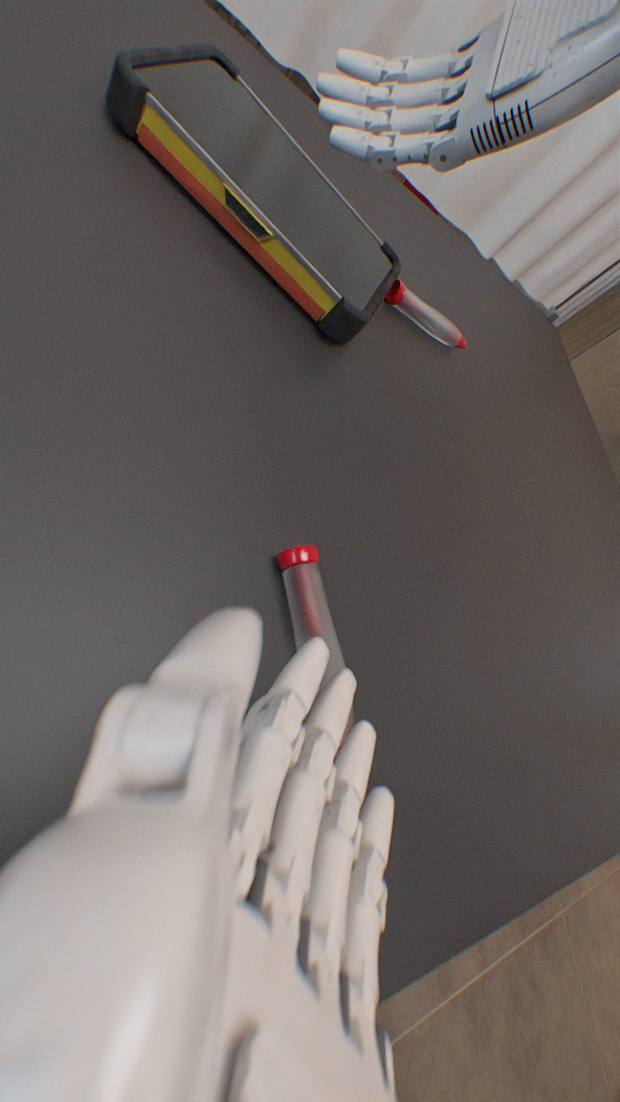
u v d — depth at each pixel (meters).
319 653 0.163
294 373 0.335
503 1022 1.207
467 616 0.358
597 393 2.006
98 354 0.239
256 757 0.119
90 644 0.187
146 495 0.227
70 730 0.172
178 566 0.223
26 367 0.213
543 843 0.315
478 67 0.250
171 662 0.066
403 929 0.226
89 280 0.253
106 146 0.300
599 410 2.132
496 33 0.248
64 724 0.172
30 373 0.213
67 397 0.220
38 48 0.295
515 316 0.753
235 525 0.253
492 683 0.346
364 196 0.542
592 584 0.538
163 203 0.315
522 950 1.337
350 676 0.178
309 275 0.343
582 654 0.456
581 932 1.521
